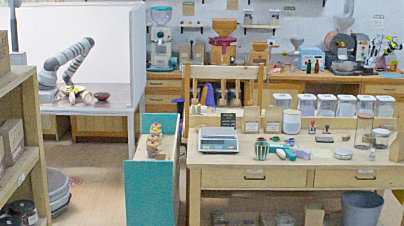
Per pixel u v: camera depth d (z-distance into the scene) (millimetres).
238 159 2938
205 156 2974
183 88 5294
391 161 2930
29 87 1651
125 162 3089
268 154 3020
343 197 3358
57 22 4918
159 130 3842
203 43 5747
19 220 1606
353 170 2926
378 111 3559
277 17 5602
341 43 5457
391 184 2960
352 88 5597
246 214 3480
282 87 5299
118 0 5654
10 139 1523
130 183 3135
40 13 4887
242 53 5849
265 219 3529
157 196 3165
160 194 3160
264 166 2876
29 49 5002
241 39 5811
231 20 5337
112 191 4400
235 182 2942
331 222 3488
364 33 5795
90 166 4914
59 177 4049
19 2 3514
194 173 2919
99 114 4305
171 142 3902
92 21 4919
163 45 5363
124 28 4944
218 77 3448
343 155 2934
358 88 5378
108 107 4288
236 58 5867
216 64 5480
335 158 2970
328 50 5858
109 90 4831
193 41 5777
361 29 5780
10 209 1681
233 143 3046
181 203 4215
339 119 3457
